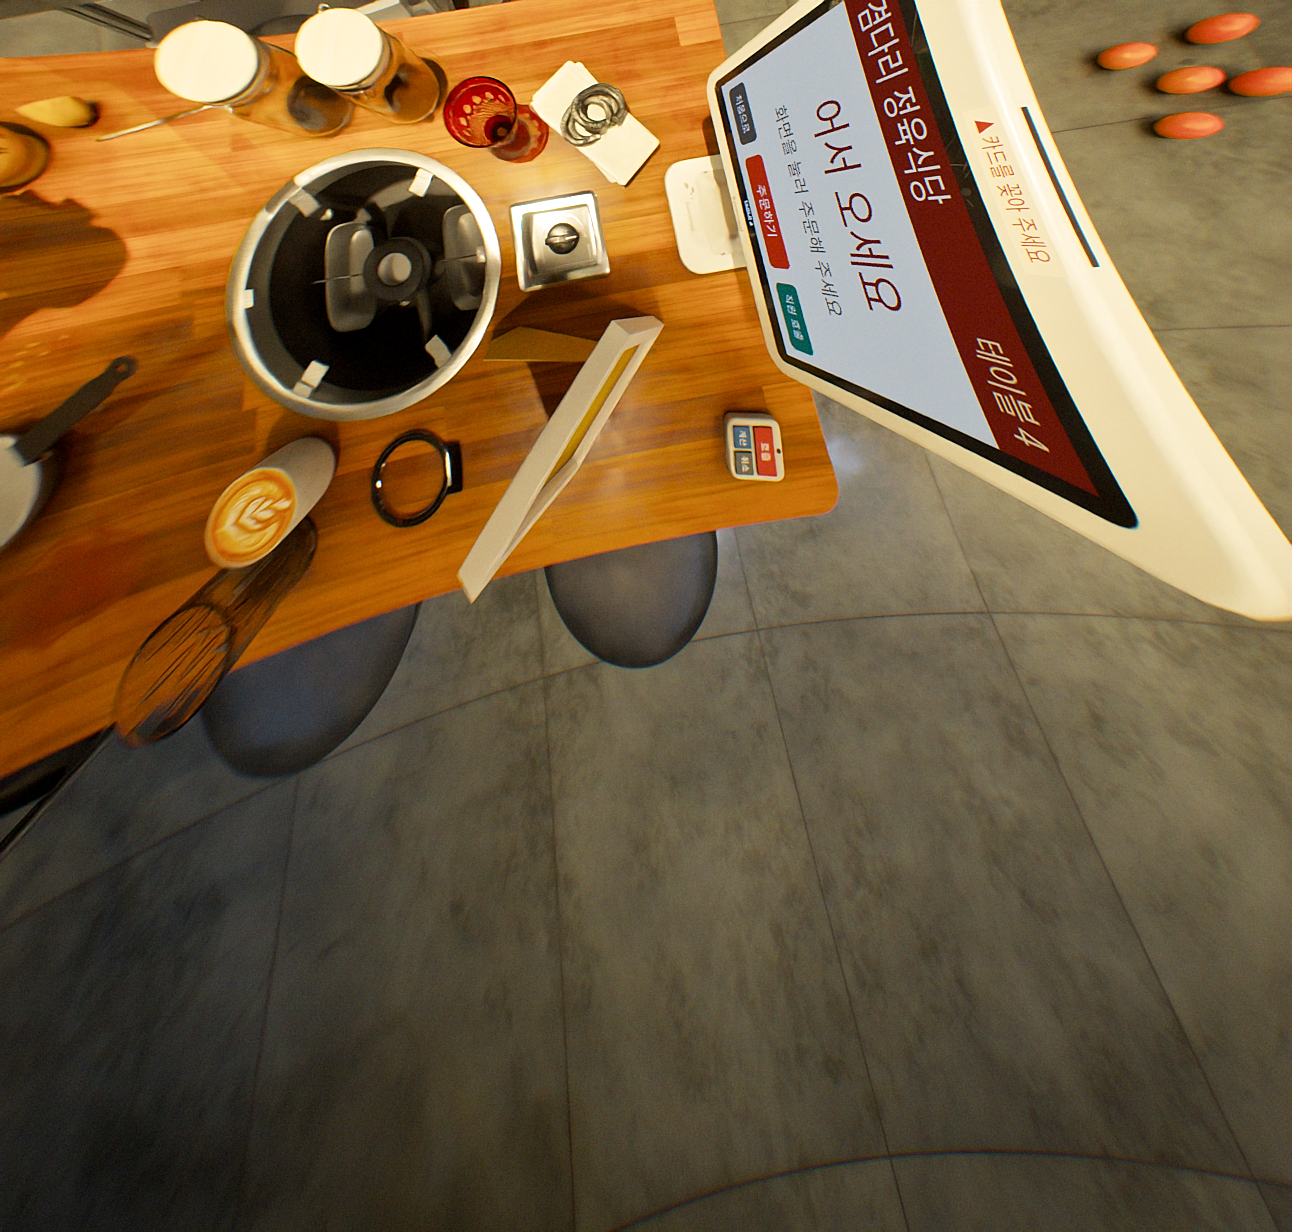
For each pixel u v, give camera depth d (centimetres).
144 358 53.7
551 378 52.5
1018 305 17.6
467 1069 103.2
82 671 49.4
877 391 24.5
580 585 73.2
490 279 54.2
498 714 109.0
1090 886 106.3
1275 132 129.2
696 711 108.6
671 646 72.0
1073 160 128.5
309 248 65.4
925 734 108.4
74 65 59.7
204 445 52.1
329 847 107.1
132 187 57.1
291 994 105.0
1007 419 18.8
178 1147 103.6
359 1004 104.5
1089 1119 103.0
